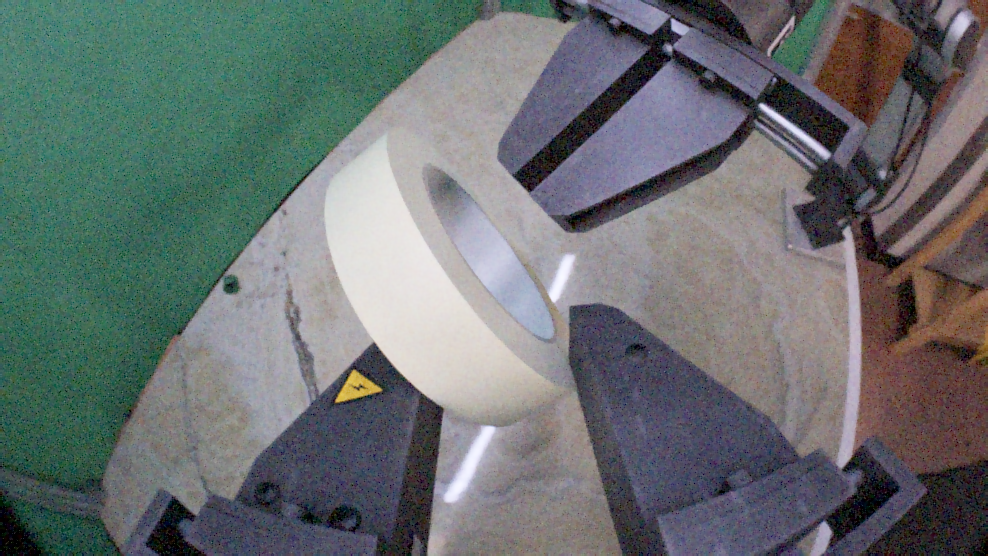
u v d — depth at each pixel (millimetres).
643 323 404
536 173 128
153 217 331
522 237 503
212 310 415
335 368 375
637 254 472
